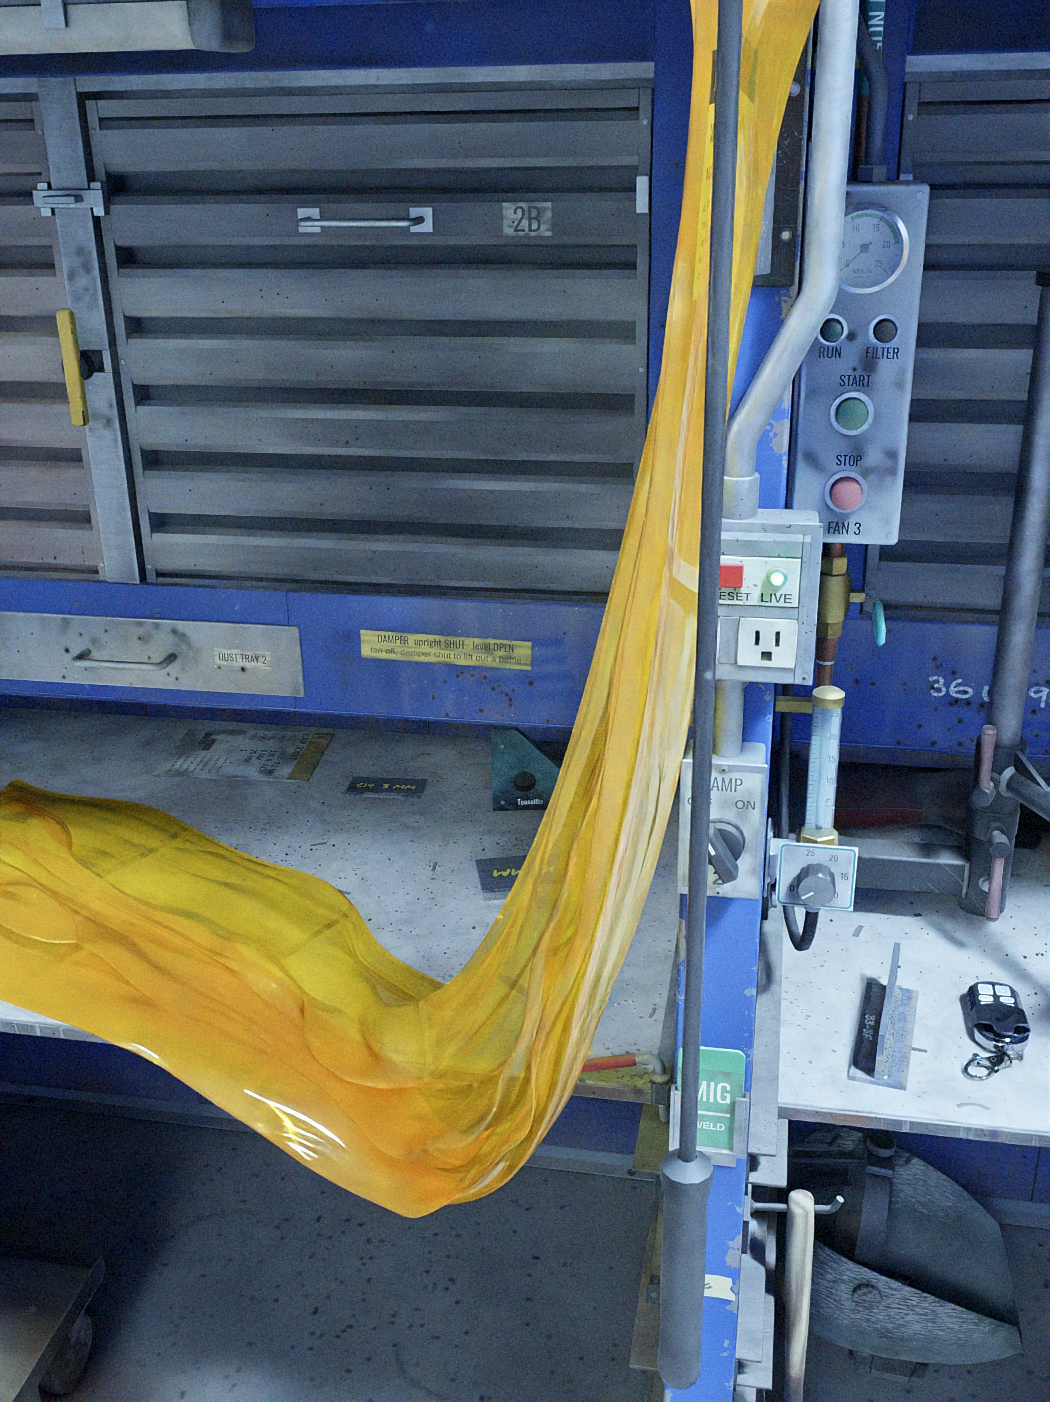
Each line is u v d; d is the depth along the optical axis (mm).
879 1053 1222
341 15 1353
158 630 1654
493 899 1533
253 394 1581
